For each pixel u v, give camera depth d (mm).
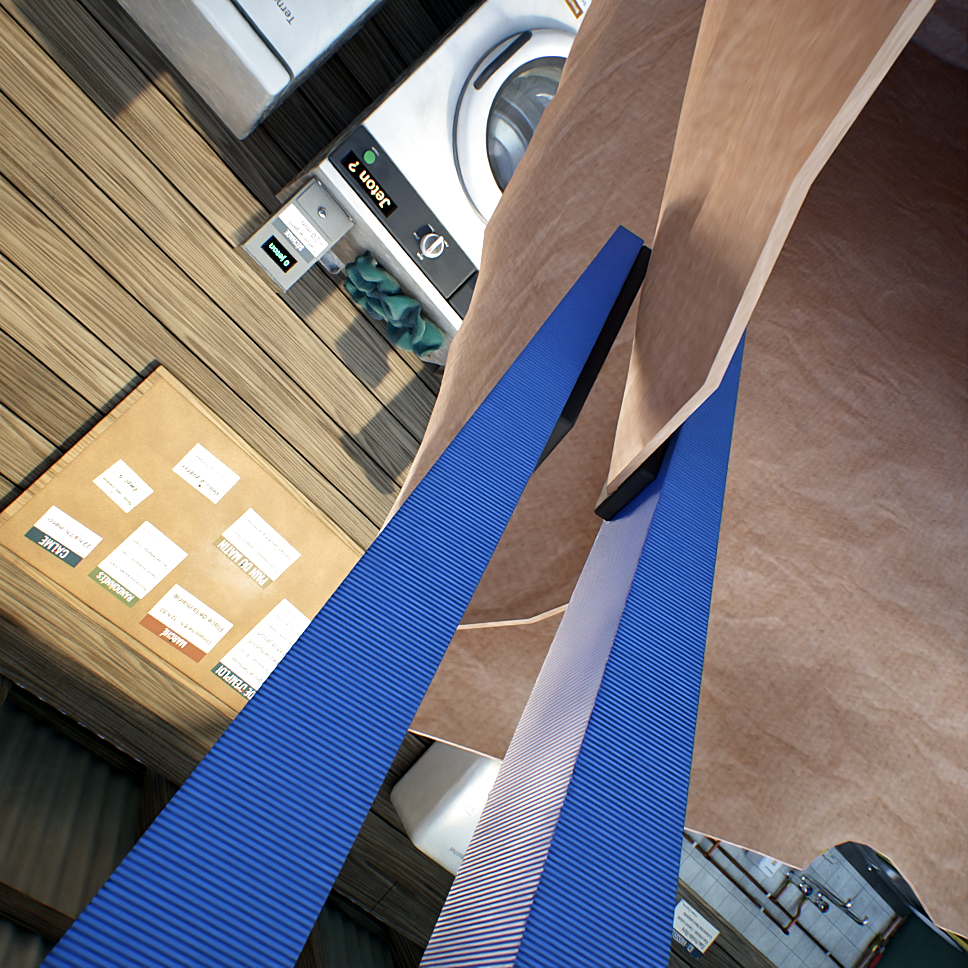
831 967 3872
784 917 3678
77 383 2159
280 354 2334
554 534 126
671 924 53
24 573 2214
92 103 2042
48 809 2295
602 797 55
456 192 1801
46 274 2081
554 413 74
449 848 2553
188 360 2246
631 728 59
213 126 2147
